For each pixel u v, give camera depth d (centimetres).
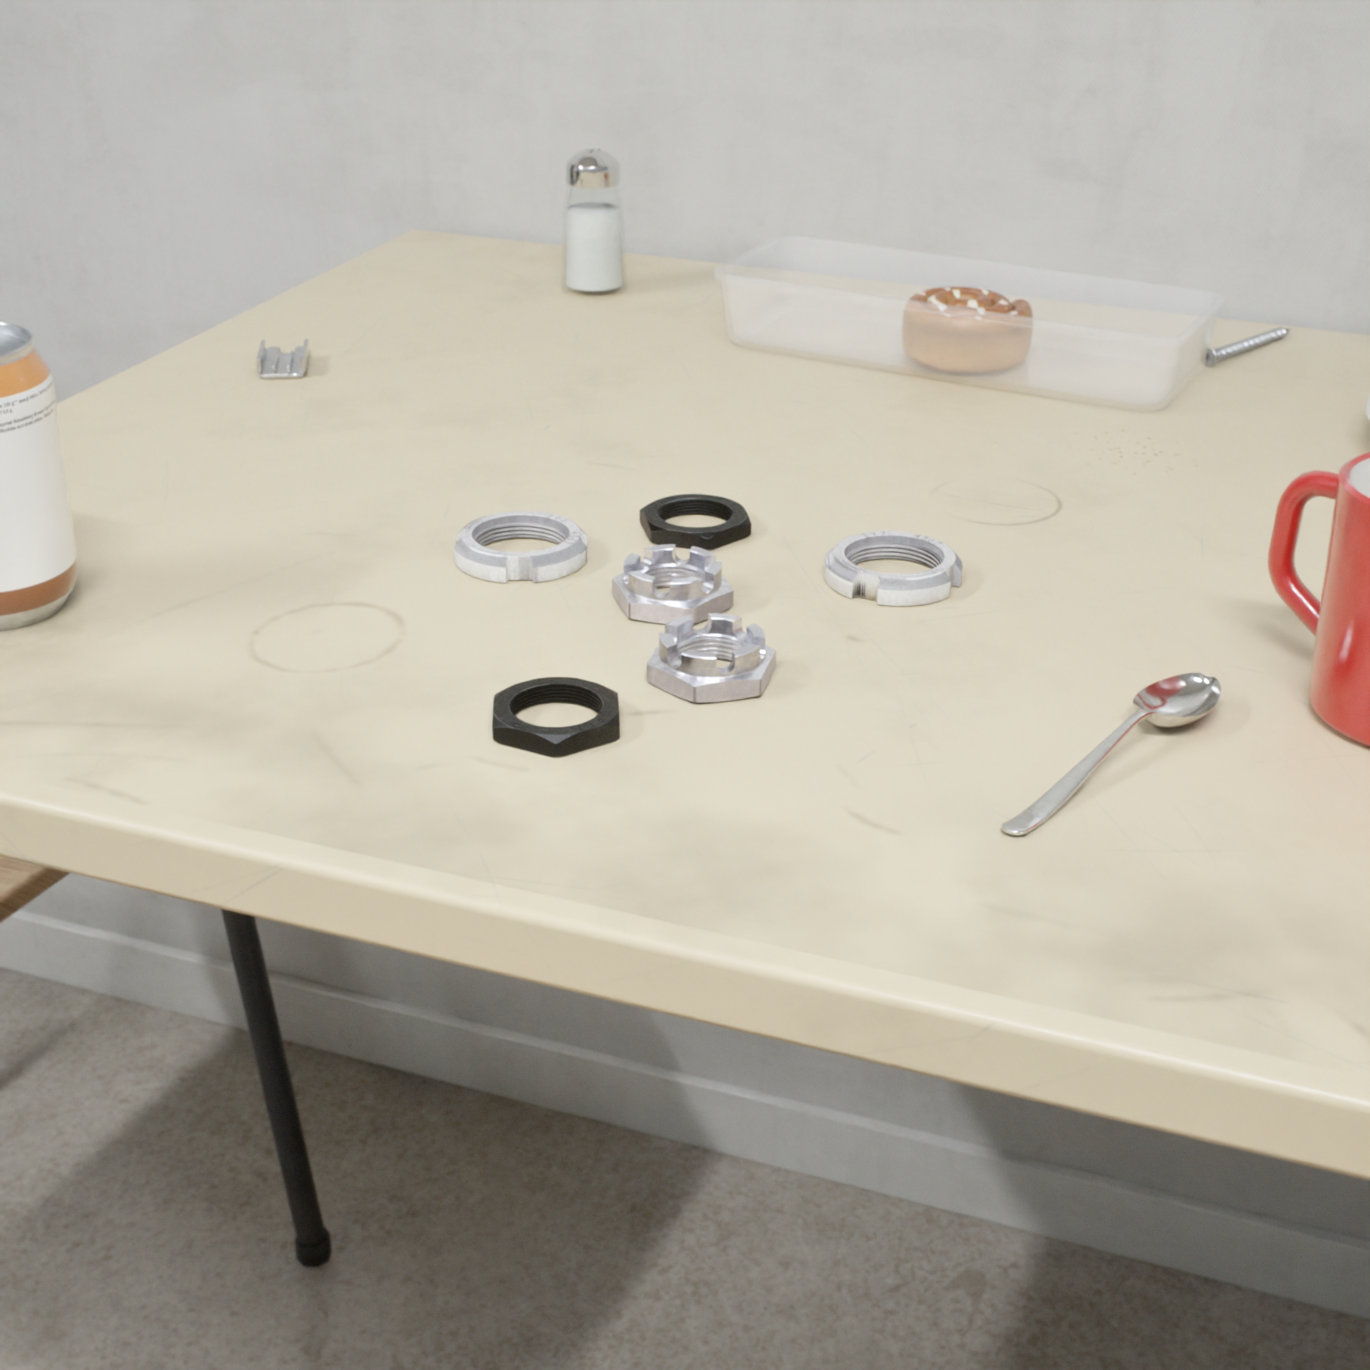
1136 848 69.4
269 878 68.9
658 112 134.0
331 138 143.5
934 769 74.2
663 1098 168.3
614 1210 162.2
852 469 101.6
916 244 131.5
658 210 136.9
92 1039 181.5
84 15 146.5
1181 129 122.6
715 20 130.1
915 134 128.5
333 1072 177.6
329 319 123.5
